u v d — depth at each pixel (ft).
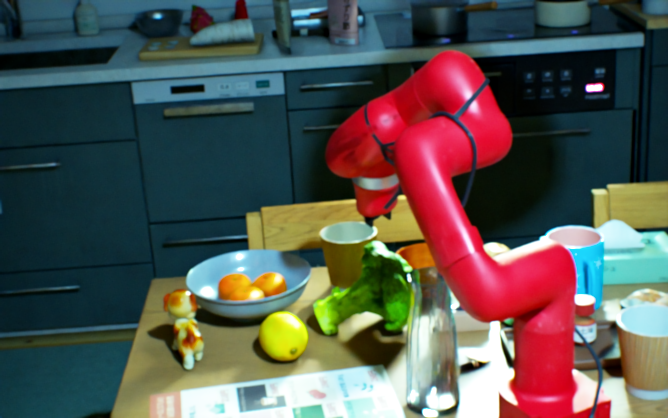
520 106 10.594
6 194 10.698
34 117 10.438
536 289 4.442
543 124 10.668
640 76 11.323
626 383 5.200
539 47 10.313
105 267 11.013
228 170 10.704
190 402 5.353
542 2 10.745
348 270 6.307
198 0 12.130
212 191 10.774
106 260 10.987
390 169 5.421
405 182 4.544
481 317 4.406
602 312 6.013
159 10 11.847
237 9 11.547
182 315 5.706
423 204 4.476
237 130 10.564
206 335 6.032
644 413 5.025
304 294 6.461
